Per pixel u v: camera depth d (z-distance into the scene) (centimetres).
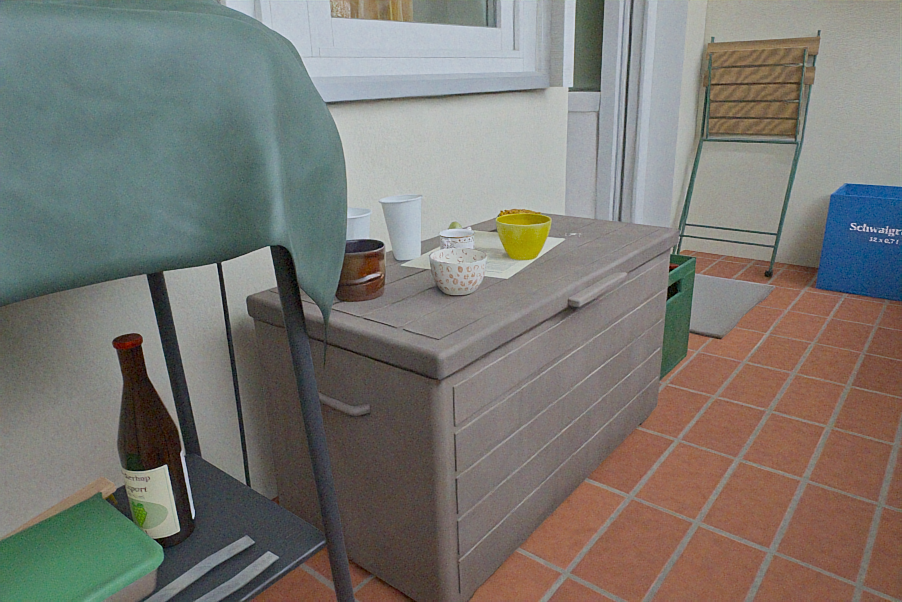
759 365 174.3
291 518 80.6
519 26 161.4
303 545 75.8
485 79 147.1
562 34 167.9
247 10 105.0
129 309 96.3
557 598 99.1
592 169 274.5
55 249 42.3
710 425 145.7
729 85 254.1
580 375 112.7
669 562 105.5
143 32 44.3
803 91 239.2
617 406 129.3
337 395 94.7
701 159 274.0
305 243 58.9
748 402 155.2
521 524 105.3
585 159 275.3
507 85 154.2
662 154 263.1
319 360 95.2
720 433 142.4
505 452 96.6
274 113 49.2
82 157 43.0
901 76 223.8
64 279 43.0
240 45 48.3
